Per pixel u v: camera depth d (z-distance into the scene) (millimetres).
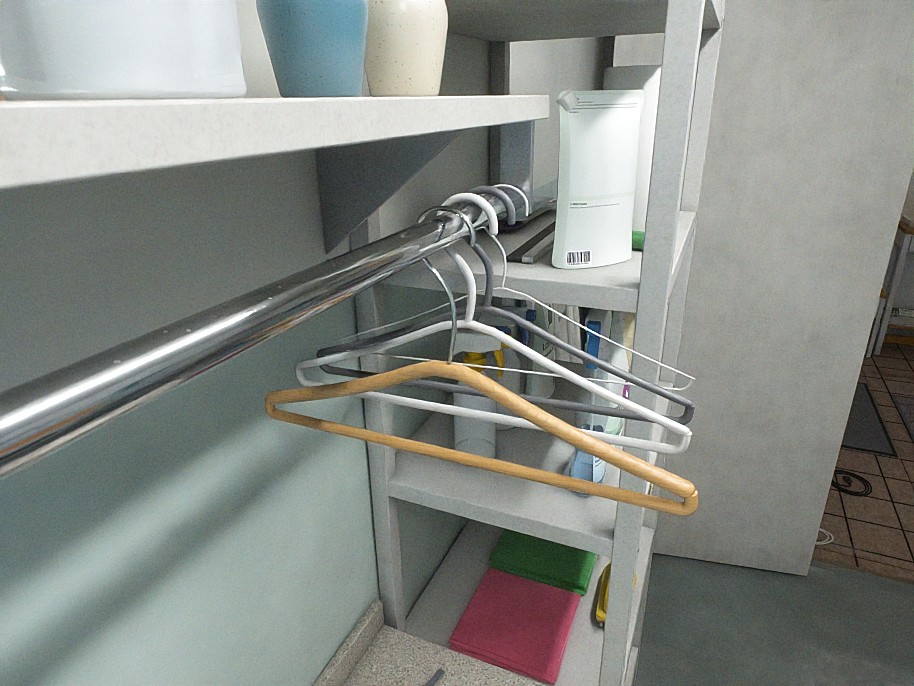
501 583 1163
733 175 1816
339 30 453
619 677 841
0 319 407
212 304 579
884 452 3015
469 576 1198
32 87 224
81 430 198
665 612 2117
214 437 606
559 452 962
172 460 560
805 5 1620
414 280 754
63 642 483
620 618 804
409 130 344
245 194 599
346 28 456
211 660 647
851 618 2078
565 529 793
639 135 714
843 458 2982
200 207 550
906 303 4222
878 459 2968
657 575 2281
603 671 850
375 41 537
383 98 315
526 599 1124
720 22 921
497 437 1008
